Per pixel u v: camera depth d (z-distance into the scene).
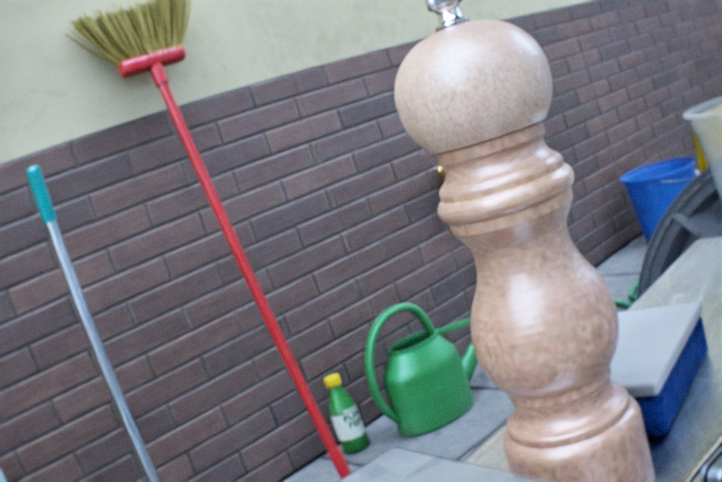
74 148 1.566
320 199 1.960
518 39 0.272
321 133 1.977
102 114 1.611
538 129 0.284
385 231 2.084
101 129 1.608
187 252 1.719
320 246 1.949
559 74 2.642
